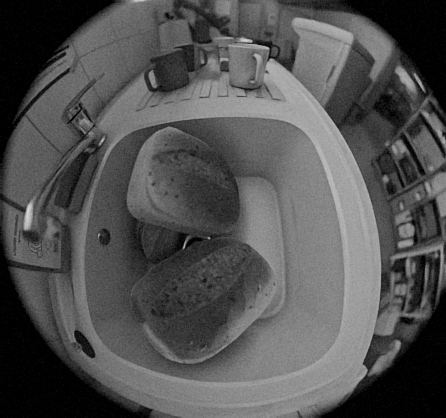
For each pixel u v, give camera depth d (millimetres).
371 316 80
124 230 207
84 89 67
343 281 109
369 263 105
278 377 63
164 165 127
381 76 597
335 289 117
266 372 75
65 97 85
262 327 188
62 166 65
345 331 78
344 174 152
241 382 63
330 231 146
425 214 486
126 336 107
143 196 125
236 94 218
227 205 186
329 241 146
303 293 183
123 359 60
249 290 136
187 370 79
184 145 149
